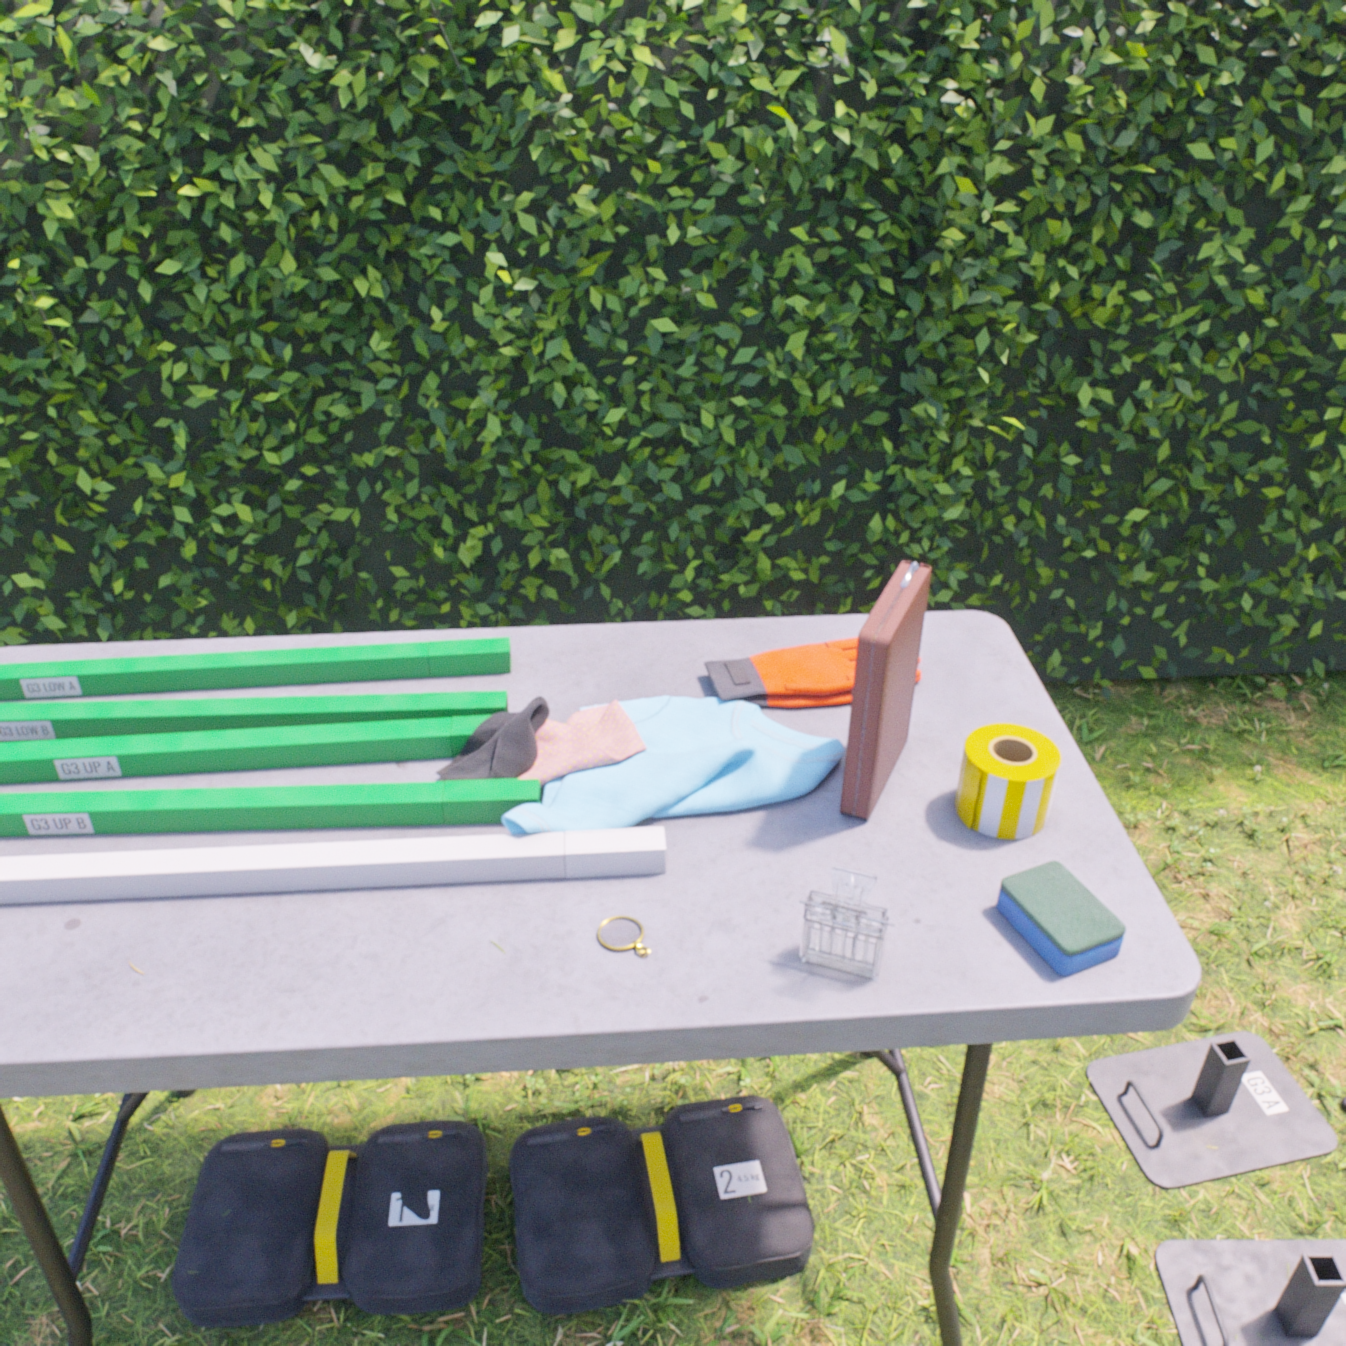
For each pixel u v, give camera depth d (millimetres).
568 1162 1615
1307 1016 1903
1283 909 2098
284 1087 1792
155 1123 1739
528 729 1213
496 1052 964
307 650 1359
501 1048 961
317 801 1143
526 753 1208
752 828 1159
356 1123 1742
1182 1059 1830
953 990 994
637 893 1086
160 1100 1772
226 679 1343
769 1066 1816
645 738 1260
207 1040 949
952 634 1446
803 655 1367
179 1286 1480
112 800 1143
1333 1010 1897
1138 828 2273
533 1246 1525
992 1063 1811
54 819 1135
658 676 1371
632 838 1102
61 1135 1721
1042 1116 1753
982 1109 1763
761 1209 1561
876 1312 1515
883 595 1112
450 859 1079
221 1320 1486
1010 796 1117
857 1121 1747
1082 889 1045
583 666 1388
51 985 994
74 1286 1264
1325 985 1955
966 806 1154
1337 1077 1806
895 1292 1537
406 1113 1756
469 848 1090
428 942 1037
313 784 1211
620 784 1172
